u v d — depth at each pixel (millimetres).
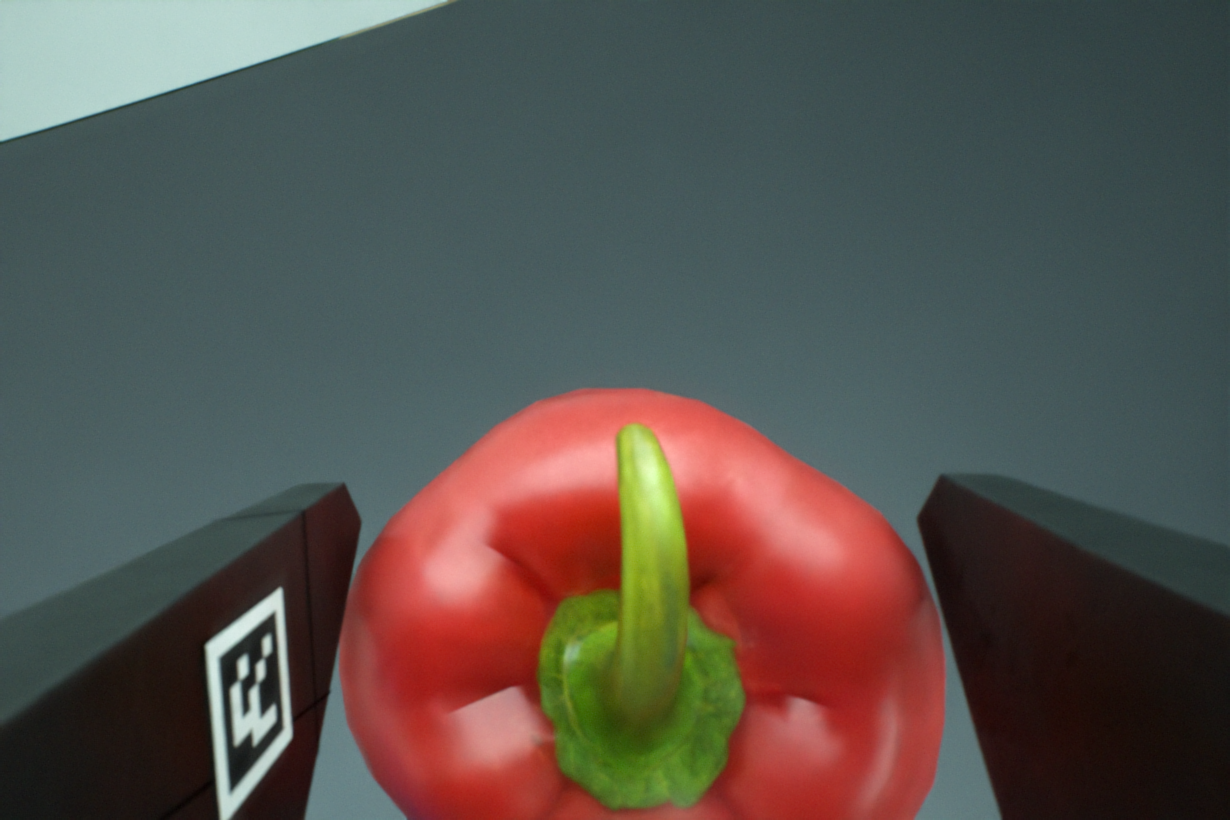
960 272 396
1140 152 412
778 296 402
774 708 109
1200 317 372
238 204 468
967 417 364
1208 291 377
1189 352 366
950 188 417
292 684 95
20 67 478
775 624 104
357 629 113
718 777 110
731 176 437
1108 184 407
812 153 437
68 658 59
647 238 426
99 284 454
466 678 110
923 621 104
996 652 90
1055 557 78
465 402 396
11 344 442
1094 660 73
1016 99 436
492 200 449
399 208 454
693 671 110
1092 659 73
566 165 453
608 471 101
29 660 59
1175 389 359
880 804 106
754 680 109
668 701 93
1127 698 69
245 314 434
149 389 420
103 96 505
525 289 421
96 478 400
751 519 101
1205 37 434
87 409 419
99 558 382
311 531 101
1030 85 438
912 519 347
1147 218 396
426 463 384
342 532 113
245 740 82
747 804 109
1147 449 349
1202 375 361
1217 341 366
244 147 487
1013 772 87
